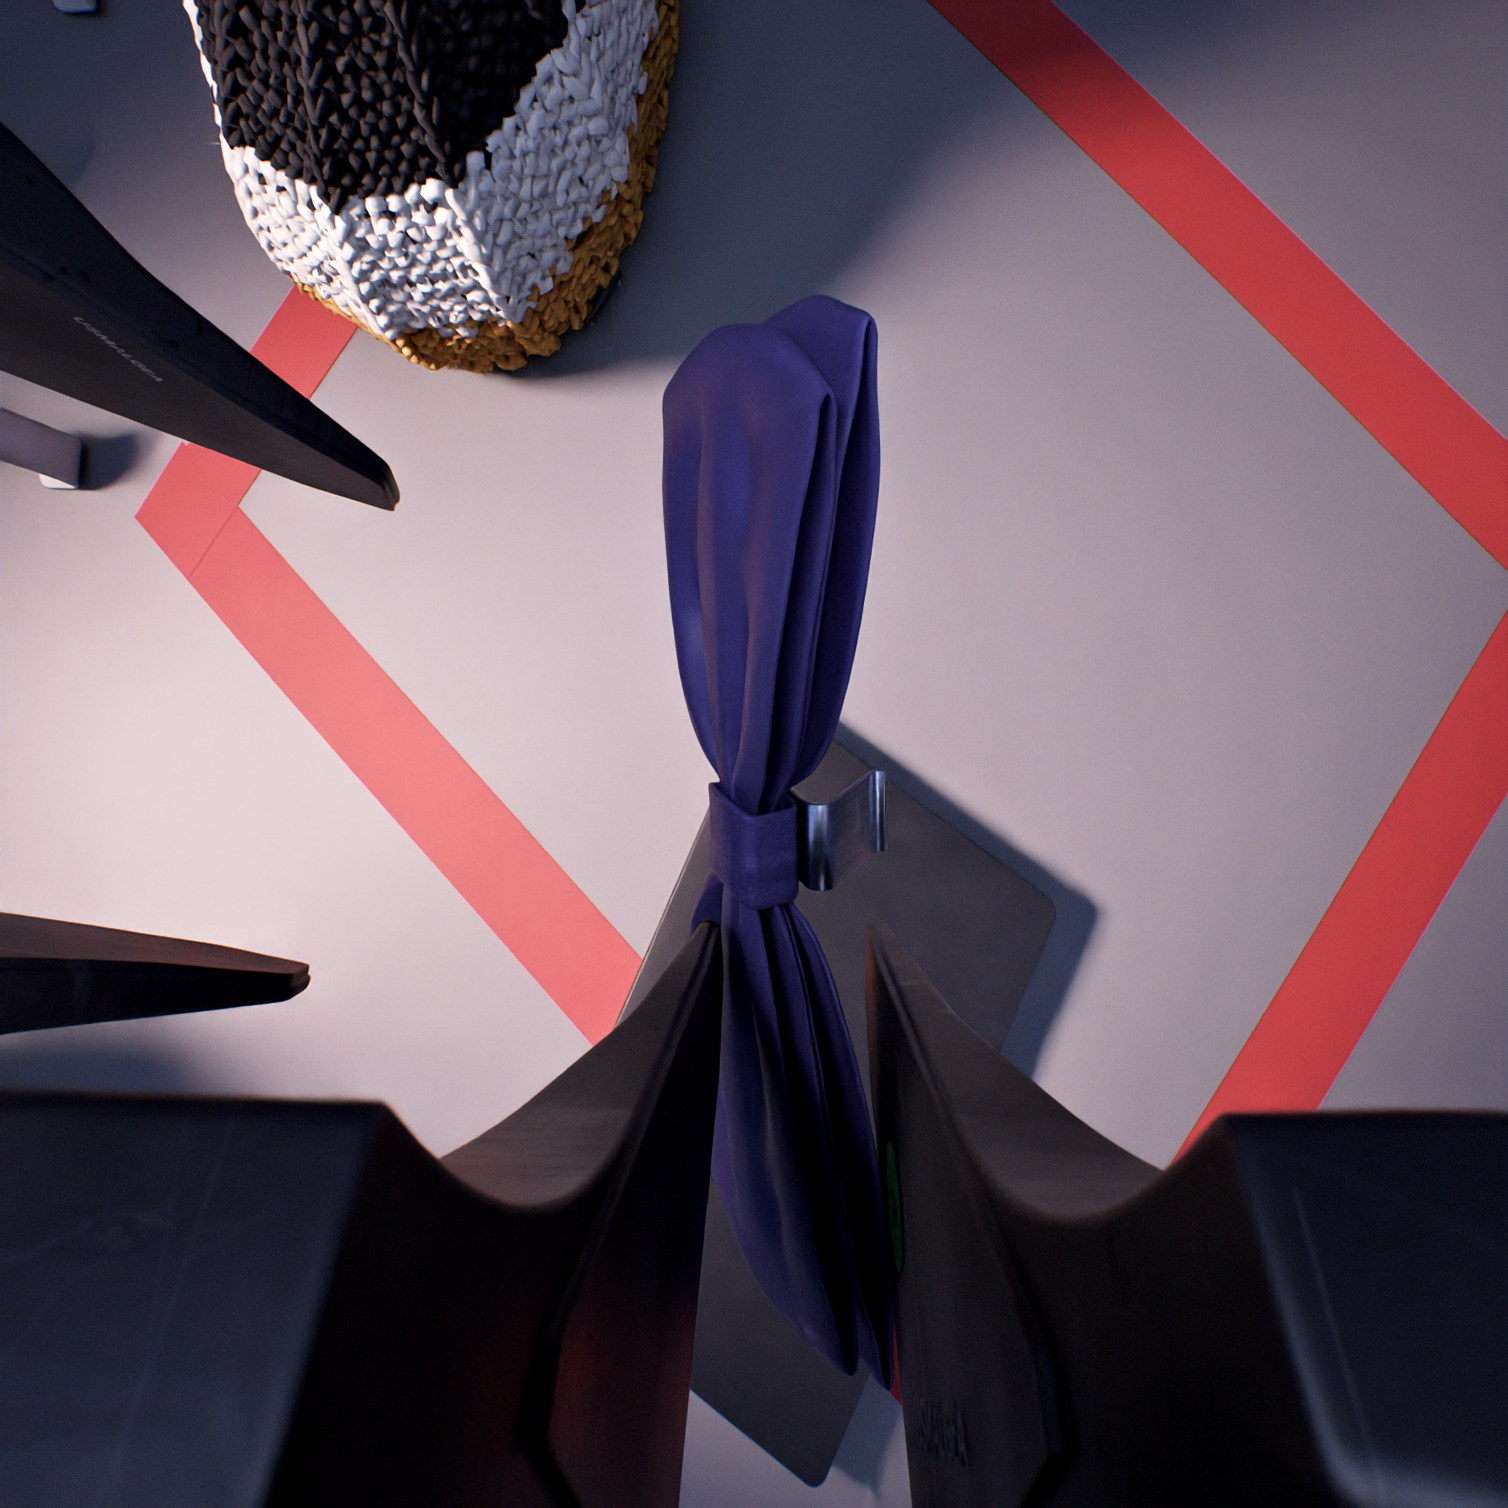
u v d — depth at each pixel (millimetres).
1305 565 425
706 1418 414
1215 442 431
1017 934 404
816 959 147
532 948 434
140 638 458
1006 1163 75
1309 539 425
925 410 441
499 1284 50
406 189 337
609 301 455
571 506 449
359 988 438
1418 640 419
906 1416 116
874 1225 140
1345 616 422
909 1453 115
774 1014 137
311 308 465
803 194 453
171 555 460
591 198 382
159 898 447
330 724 448
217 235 471
